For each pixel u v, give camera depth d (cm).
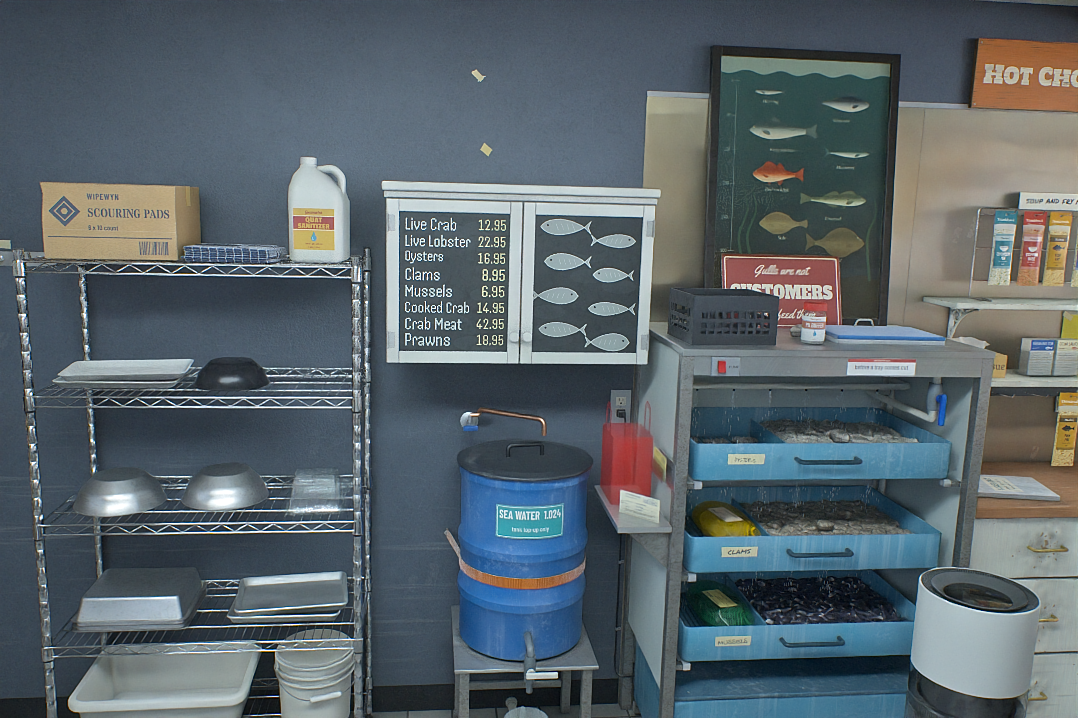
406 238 251.2
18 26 259.1
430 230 251.5
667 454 259.1
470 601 269.3
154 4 262.0
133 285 275.3
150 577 270.2
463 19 272.0
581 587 274.4
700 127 285.5
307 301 281.9
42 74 262.0
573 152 282.7
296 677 264.3
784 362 245.0
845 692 269.0
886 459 257.6
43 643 245.3
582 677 268.8
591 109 280.9
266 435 288.0
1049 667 282.4
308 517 294.3
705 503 302.8
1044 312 309.7
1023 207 298.2
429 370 290.0
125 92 265.3
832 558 261.3
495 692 312.6
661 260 291.7
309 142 273.5
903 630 268.1
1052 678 283.3
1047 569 276.1
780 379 302.0
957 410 266.5
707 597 286.9
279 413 287.2
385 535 298.3
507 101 277.7
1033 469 308.8
